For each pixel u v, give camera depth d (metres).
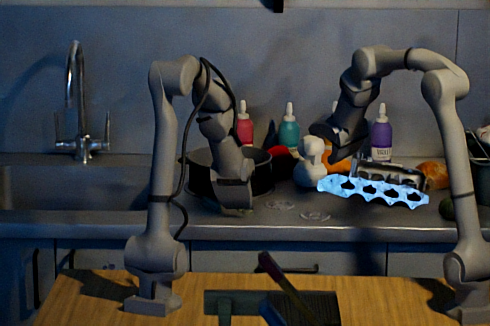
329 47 3.315
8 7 3.296
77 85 3.287
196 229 2.830
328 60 3.325
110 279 2.632
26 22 3.306
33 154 3.390
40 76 3.346
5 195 3.294
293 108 3.362
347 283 2.620
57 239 2.873
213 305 1.745
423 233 2.826
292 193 3.067
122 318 2.432
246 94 3.353
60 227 2.832
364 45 3.312
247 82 3.344
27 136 3.392
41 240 2.874
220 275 2.659
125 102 3.363
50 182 3.290
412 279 2.645
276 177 3.198
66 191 3.296
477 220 2.429
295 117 3.368
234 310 1.747
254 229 2.828
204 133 2.700
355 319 2.436
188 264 2.886
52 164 3.289
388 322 2.423
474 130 3.372
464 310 2.412
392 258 2.876
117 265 2.889
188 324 2.407
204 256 2.880
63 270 2.680
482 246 2.424
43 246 2.878
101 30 3.310
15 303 2.918
